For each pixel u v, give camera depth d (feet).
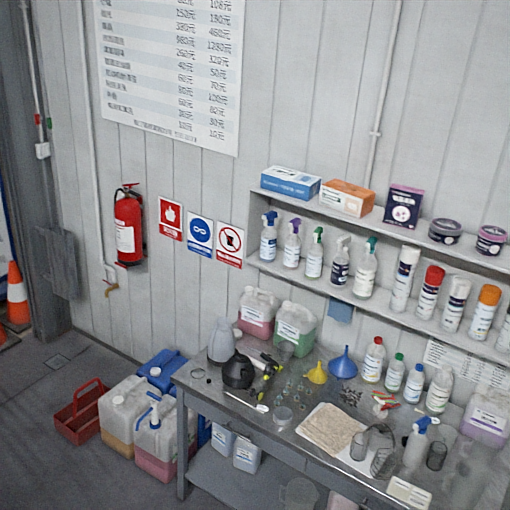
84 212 11.120
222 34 7.677
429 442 7.262
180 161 9.103
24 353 12.360
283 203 8.140
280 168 7.669
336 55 6.910
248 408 7.576
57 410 10.974
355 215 6.949
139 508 9.231
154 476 9.750
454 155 6.586
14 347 12.512
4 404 11.019
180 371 8.127
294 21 7.042
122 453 10.066
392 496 6.507
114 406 9.716
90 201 10.869
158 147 9.257
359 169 7.353
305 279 7.791
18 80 9.912
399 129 6.848
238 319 8.982
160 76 8.593
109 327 12.282
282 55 7.323
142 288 11.042
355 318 8.369
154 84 8.726
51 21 9.493
